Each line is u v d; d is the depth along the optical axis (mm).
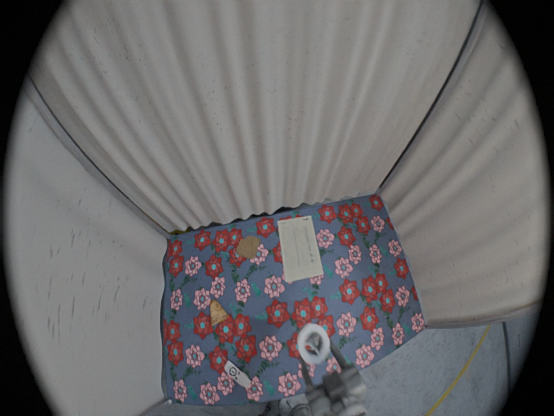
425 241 613
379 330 608
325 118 483
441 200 503
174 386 507
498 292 224
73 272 248
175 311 662
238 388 530
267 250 800
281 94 401
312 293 705
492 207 265
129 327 435
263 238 828
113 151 359
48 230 172
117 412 230
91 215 353
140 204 596
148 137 381
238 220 1665
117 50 182
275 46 294
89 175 338
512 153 155
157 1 154
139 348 444
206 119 393
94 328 278
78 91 183
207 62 286
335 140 563
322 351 292
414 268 701
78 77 157
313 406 189
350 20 249
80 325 229
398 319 618
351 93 412
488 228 285
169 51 239
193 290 711
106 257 388
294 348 605
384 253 771
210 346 604
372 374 998
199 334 624
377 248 785
